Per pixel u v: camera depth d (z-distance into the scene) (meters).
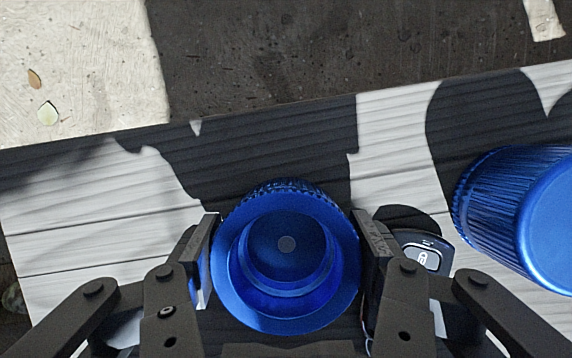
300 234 0.124
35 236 0.147
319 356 0.060
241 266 0.119
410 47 0.694
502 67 0.698
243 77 0.709
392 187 0.141
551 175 0.097
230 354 0.061
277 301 0.117
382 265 0.093
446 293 0.081
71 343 0.064
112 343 0.079
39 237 0.147
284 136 0.138
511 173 0.110
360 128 0.137
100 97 0.721
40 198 0.144
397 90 0.134
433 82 0.134
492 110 0.135
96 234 0.147
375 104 0.135
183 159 0.140
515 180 0.107
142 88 0.716
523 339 0.062
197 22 0.691
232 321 0.153
